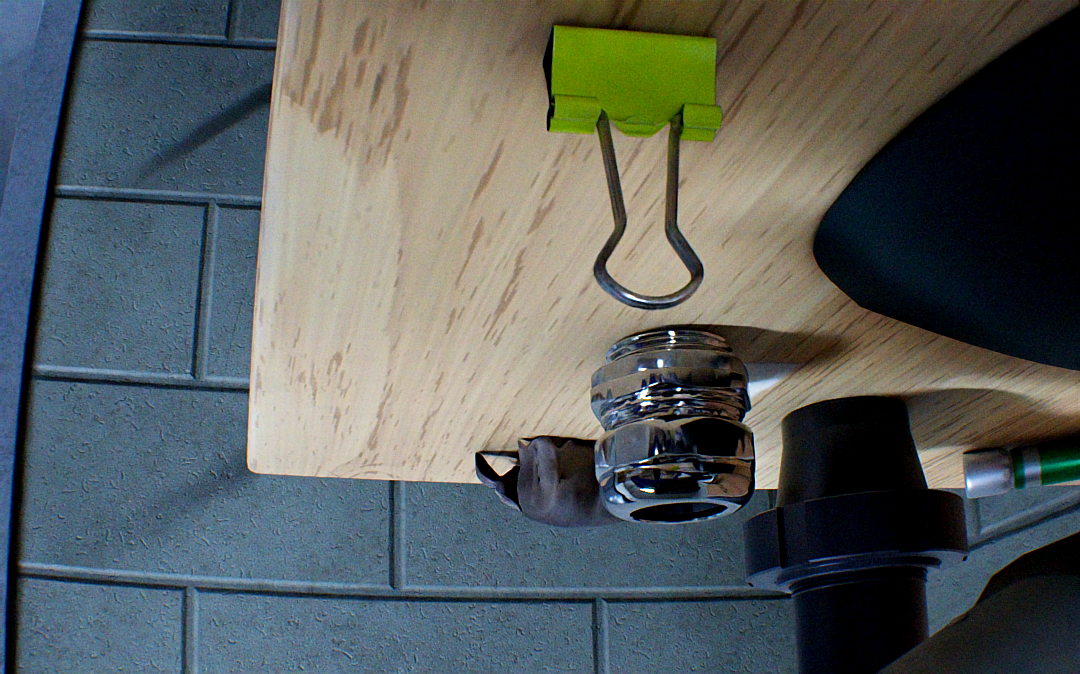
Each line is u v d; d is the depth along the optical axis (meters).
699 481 0.214
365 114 0.152
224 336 1.203
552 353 0.239
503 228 0.185
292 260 0.193
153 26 1.309
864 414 0.272
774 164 0.168
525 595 1.183
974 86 0.144
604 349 0.238
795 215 0.183
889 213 0.169
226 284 1.223
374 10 0.131
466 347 0.234
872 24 0.135
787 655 1.224
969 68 0.143
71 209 1.208
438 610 1.157
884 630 0.254
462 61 0.141
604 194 0.175
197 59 1.307
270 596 1.121
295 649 1.108
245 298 1.223
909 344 0.241
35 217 1.182
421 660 1.134
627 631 1.194
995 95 0.142
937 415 0.293
